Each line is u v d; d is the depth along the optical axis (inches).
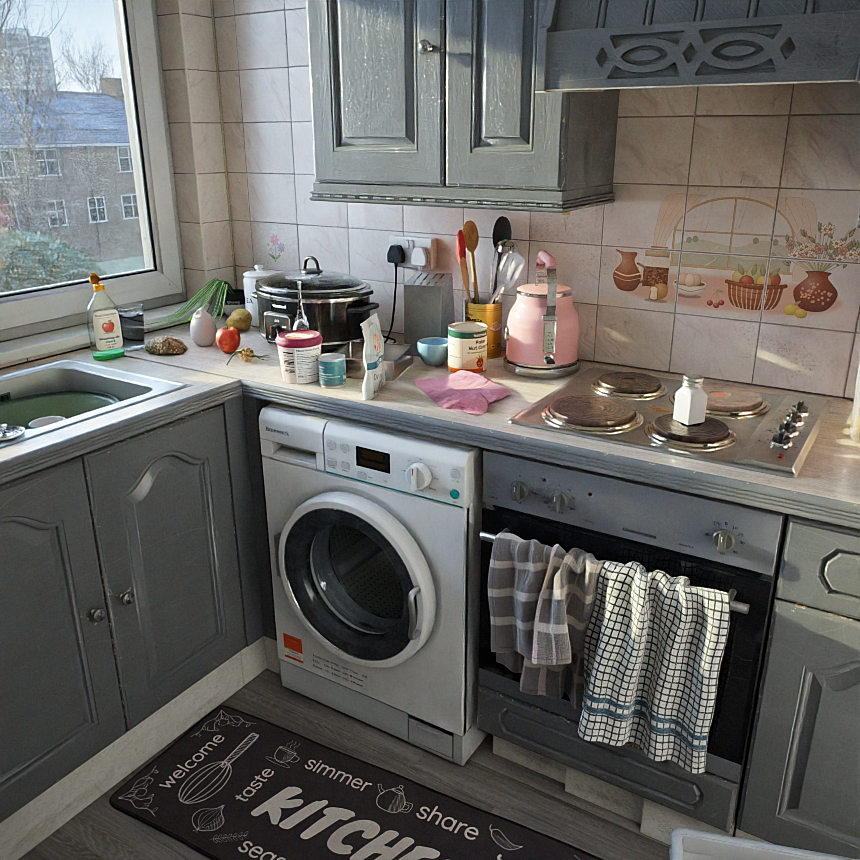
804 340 73.60
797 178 70.04
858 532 53.36
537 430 65.75
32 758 67.79
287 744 81.92
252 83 98.31
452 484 68.59
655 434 63.36
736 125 71.35
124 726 75.57
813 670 57.68
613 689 62.54
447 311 87.43
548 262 76.53
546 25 59.46
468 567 71.48
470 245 86.30
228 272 108.24
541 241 84.45
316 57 77.61
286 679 89.50
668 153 75.09
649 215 77.67
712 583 59.81
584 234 81.67
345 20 74.79
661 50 55.70
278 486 80.49
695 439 61.59
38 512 63.72
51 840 71.27
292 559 80.00
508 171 70.61
